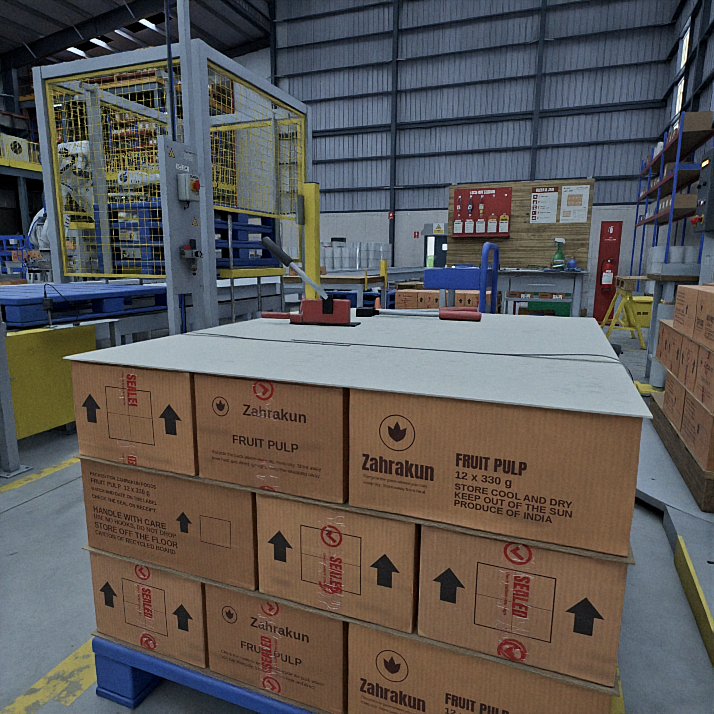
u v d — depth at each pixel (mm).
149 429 963
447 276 2147
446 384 803
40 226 7769
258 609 942
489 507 751
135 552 1034
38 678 1180
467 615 792
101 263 4137
